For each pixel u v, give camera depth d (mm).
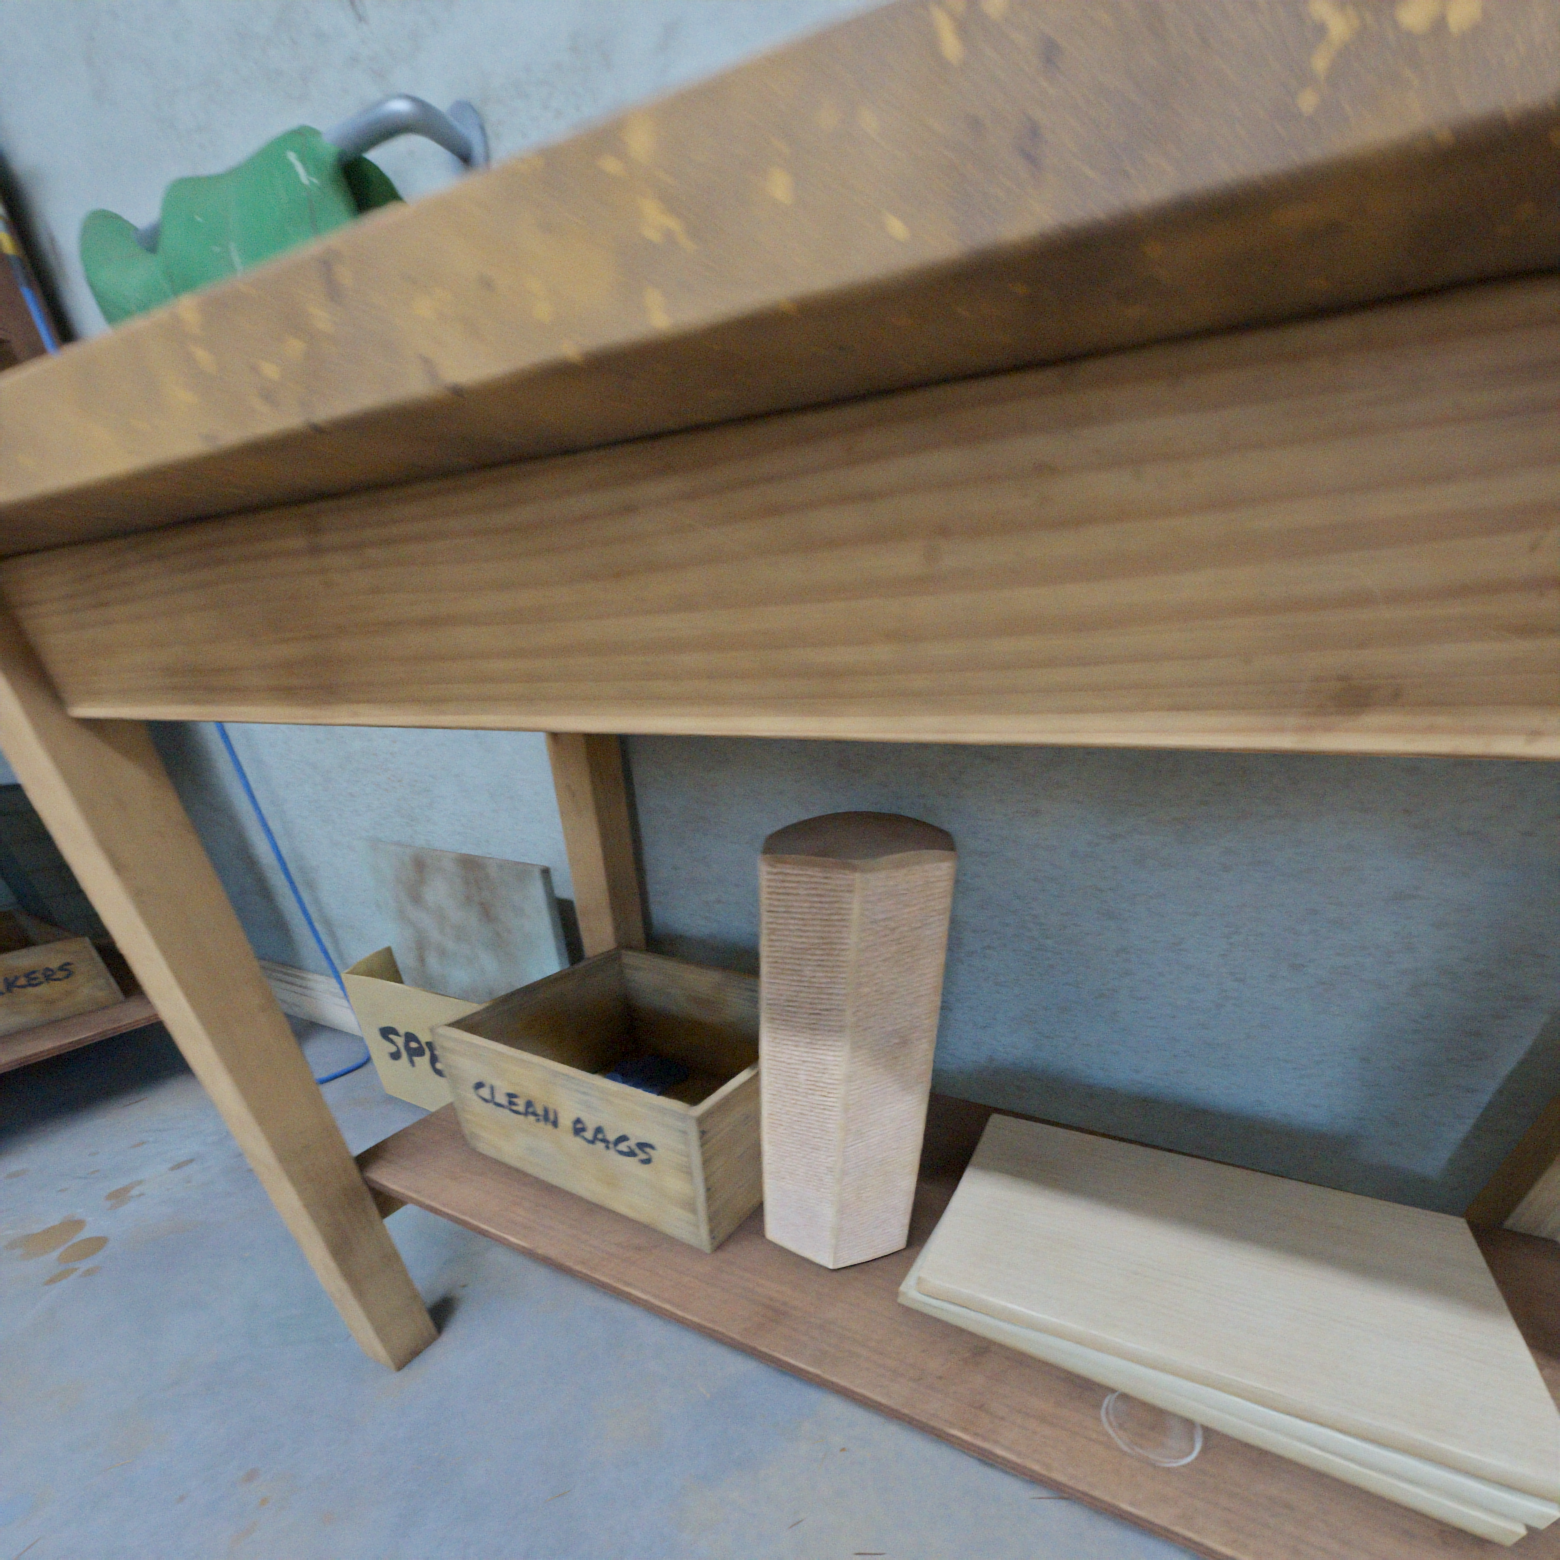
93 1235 1125
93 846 511
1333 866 681
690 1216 644
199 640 375
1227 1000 788
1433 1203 797
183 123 824
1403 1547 433
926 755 802
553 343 172
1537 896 624
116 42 812
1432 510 157
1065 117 118
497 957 1229
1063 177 121
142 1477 782
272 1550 715
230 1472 786
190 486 274
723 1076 932
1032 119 120
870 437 197
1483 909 646
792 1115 561
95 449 261
